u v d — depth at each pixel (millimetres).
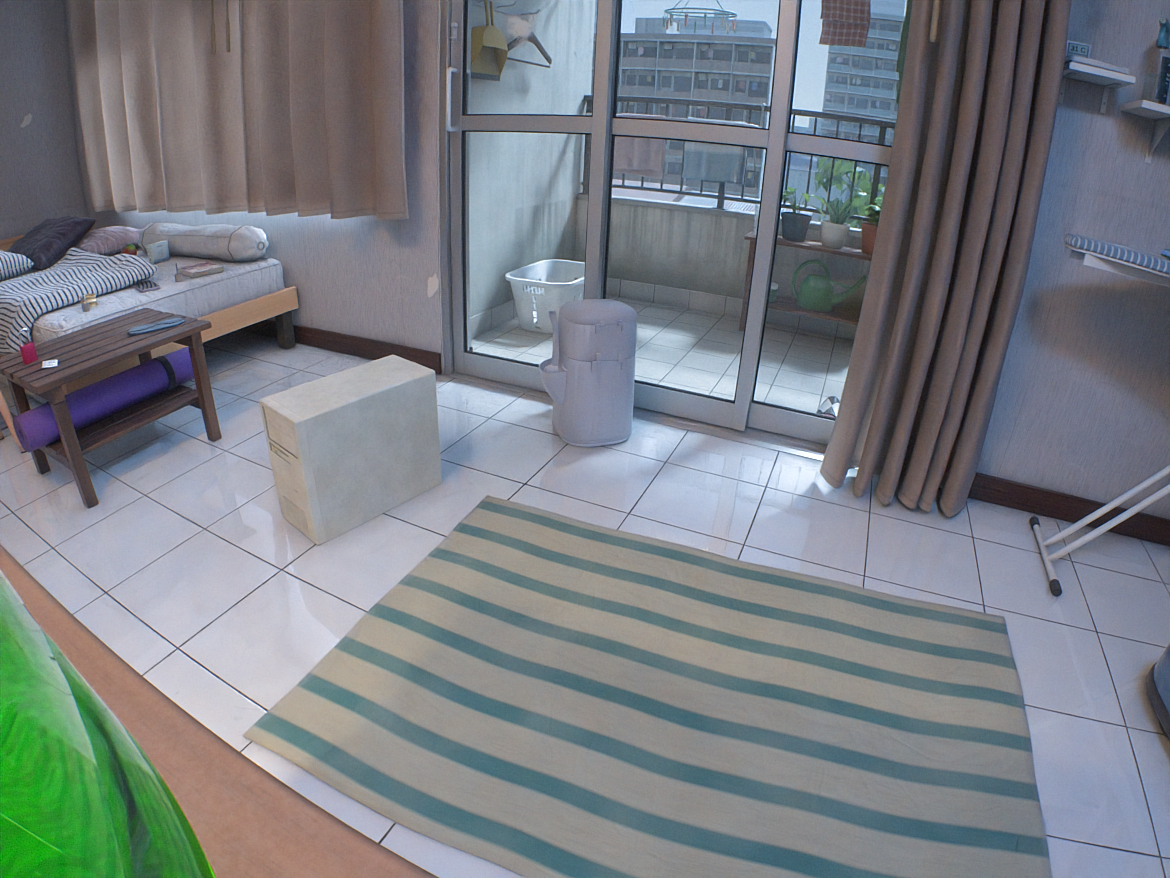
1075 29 1149
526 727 998
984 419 1468
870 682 1098
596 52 1696
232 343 2632
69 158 2890
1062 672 1091
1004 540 1530
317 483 1349
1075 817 792
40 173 2753
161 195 2555
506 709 1029
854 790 886
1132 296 1331
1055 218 1355
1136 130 1177
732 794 889
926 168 1292
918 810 842
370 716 986
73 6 2260
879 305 1470
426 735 965
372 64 1802
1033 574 1394
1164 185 1193
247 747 897
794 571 1412
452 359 2356
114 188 2590
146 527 1393
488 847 791
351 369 1530
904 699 1055
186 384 2203
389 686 1051
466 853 786
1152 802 788
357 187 2057
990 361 1407
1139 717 960
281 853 137
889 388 1525
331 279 2433
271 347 2594
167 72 2167
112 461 1660
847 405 1640
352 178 2029
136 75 2259
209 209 2304
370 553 1395
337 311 2486
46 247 2367
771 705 1054
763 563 1437
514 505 1598
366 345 2469
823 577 1393
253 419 1965
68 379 1306
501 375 2299
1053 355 1484
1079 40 1156
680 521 1582
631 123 1788
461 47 1848
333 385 1436
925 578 1388
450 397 2191
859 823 831
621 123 1800
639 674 1119
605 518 1580
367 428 1423
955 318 1403
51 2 2459
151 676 992
